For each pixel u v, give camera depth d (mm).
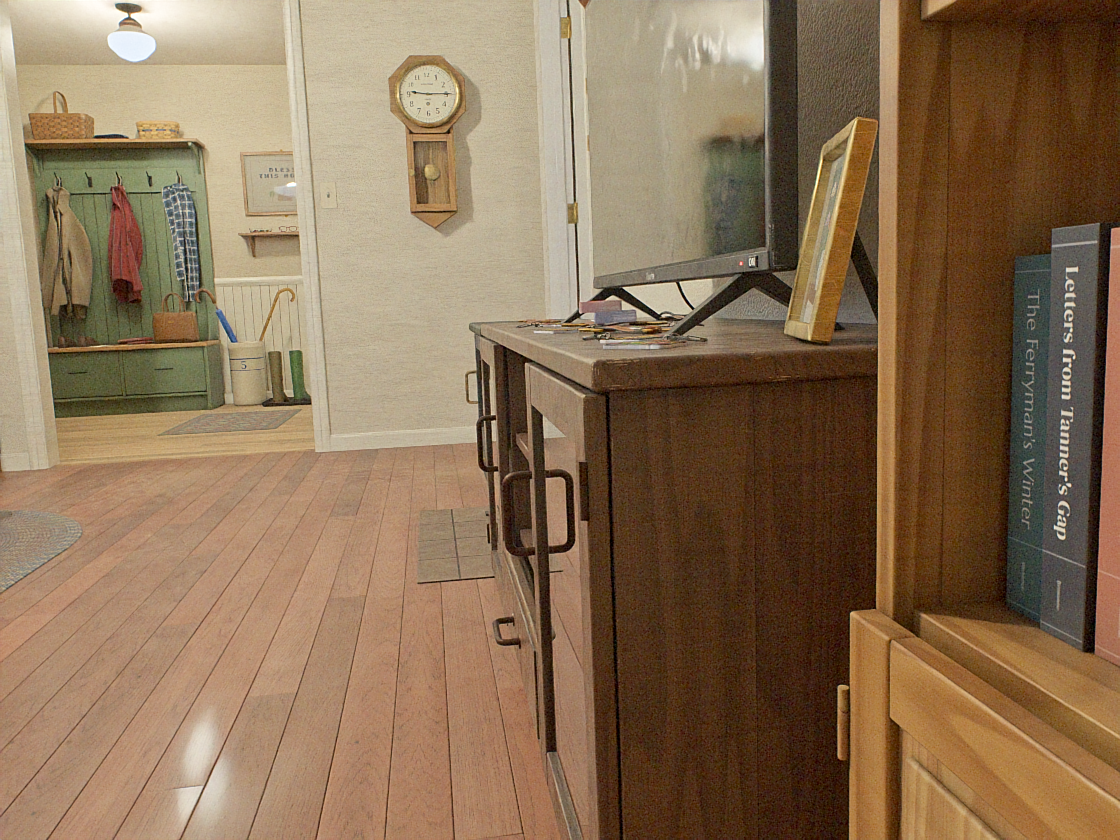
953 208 481
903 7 463
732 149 922
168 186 6074
